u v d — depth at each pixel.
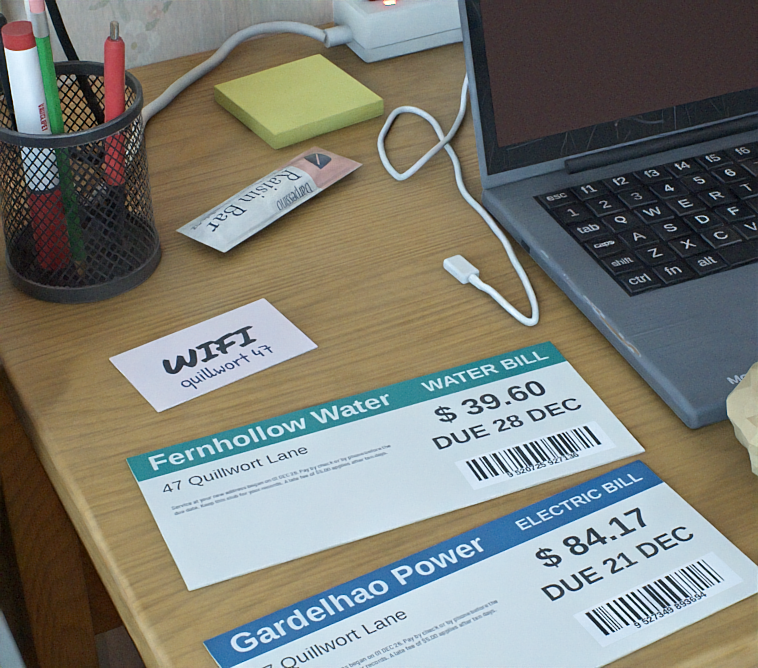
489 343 0.843
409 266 0.901
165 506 0.748
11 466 1.143
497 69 0.919
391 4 1.087
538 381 0.814
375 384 0.818
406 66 1.089
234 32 1.152
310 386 0.818
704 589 0.697
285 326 0.857
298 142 1.012
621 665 0.667
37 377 0.830
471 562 0.714
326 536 0.730
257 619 0.690
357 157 0.996
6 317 0.872
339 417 0.796
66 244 0.860
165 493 0.755
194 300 0.880
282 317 0.864
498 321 0.858
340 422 0.793
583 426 0.786
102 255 0.869
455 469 0.763
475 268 0.887
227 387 0.819
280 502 0.748
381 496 0.750
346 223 0.937
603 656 0.669
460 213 0.943
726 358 0.805
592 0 0.929
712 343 0.815
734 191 0.926
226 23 1.146
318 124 1.013
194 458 0.774
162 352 0.842
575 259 0.878
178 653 0.678
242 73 1.087
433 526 0.735
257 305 0.873
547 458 0.768
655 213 0.909
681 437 0.780
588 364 0.827
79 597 1.230
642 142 0.961
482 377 0.818
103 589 1.271
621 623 0.683
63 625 1.238
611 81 0.945
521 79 0.925
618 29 0.939
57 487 0.791
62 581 1.215
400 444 0.779
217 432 0.792
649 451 0.772
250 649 0.677
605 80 0.944
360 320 0.862
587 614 0.688
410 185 0.968
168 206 0.957
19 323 0.867
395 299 0.876
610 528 0.729
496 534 0.728
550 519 0.735
